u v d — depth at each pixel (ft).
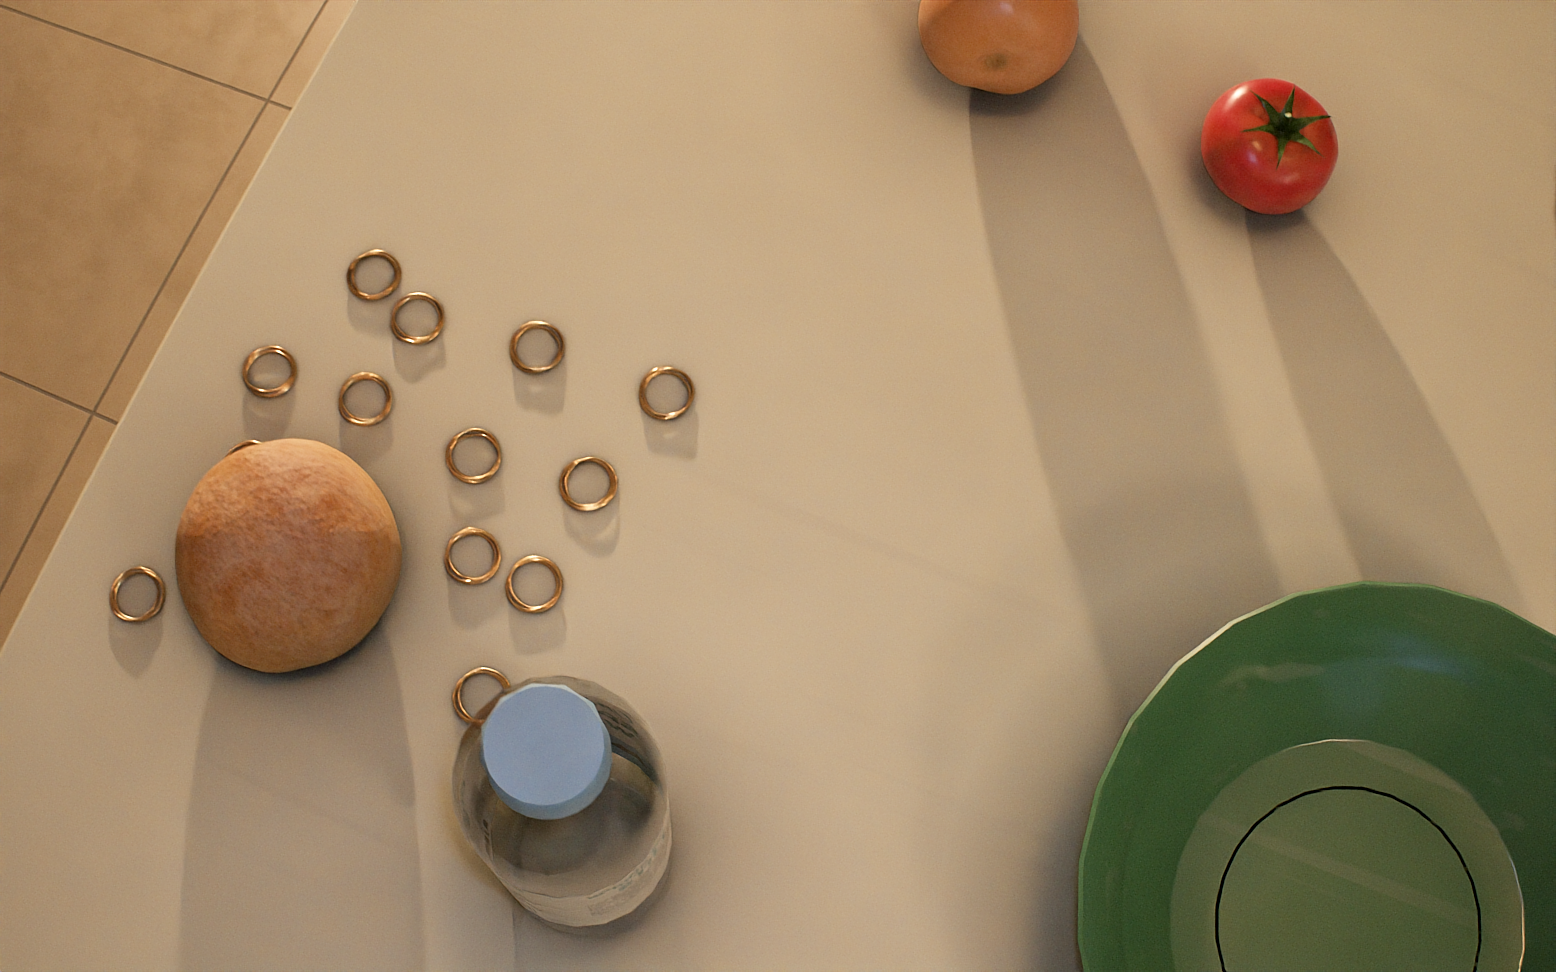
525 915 2.234
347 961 2.210
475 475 2.414
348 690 2.319
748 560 2.386
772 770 2.300
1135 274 2.531
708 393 2.459
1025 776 2.304
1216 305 2.519
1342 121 2.621
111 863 2.239
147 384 2.445
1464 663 2.202
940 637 2.359
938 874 2.262
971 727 2.323
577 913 1.948
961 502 2.418
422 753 2.296
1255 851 2.245
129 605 2.346
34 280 5.173
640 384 2.452
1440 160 2.606
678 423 2.444
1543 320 2.527
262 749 2.291
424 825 2.267
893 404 2.460
